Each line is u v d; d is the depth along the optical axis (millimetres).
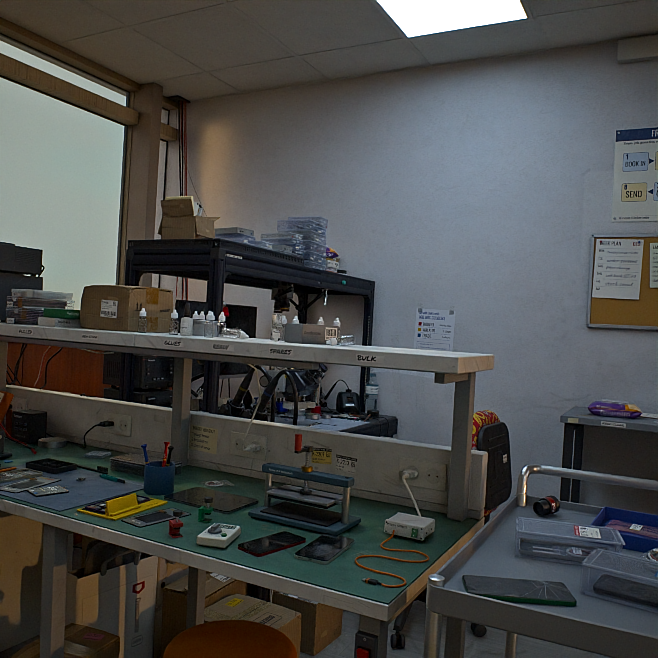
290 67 3486
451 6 2711
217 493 1639
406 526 1372
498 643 2507
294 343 1601
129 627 2038
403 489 1642
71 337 1859
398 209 3438
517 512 1452
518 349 3134
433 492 1604
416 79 3402
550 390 3060
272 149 3818
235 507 1524
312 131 3693
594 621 901
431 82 3363
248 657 1408
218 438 1916
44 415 2181
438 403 3318
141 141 3833
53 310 1938
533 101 3118
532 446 3095
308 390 2851
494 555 1159
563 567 1113
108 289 1880
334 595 1091
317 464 1759
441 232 3325
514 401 3138
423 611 2769
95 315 1911
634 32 2848
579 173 3014
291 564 1199
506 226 3170
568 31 2883
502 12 2735
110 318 1872
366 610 1063
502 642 2517
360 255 3538
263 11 2865
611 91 2953
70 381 3275
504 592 968
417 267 3383
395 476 1652
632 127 2909
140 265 2465
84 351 3345
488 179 3216
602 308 2944
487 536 1263
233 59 3416
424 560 1247
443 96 3331
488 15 2769
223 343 1604
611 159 2949
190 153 4109
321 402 3361
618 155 2932
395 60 3320
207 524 1407
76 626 1811
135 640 2059
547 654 2434
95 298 1914
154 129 3827
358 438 1703
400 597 1093
